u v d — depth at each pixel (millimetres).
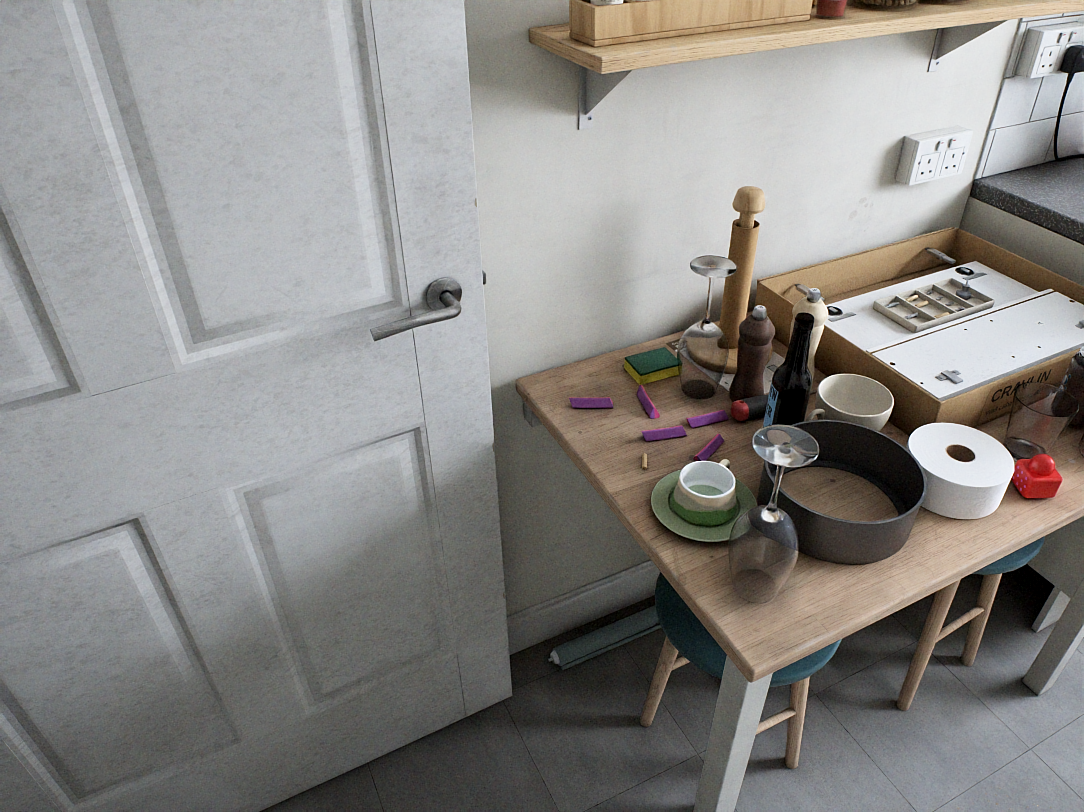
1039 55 1451
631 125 1198
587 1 966
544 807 1500
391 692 1487
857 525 954
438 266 1048
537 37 1030
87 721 1178
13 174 764
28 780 1183
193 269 900
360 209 958
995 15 1131
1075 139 1692
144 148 811
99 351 897
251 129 849
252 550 1161
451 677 1550
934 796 1490
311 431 1092
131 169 819
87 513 996
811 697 1674
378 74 881
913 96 1419
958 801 1480
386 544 1276
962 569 987
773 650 897
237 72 813
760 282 1427
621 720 1644
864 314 1390
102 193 812
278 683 1329
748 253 1266
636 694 1693
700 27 989
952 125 1505
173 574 1109
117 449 970
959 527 1042
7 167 758
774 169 1369
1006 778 1512
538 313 1315
